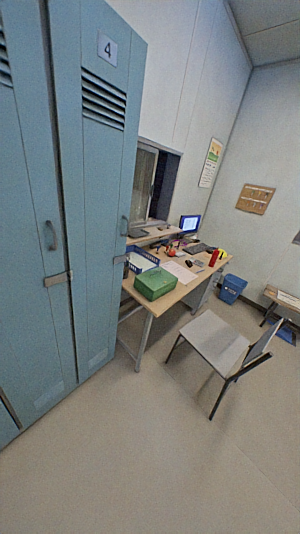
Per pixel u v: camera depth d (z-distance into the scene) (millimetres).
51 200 498
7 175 404
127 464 893
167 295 1062
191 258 1578
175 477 882
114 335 1161
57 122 430
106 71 456
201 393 1253
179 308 2026
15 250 487
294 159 1668
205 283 1723
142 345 1140
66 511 746
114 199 661
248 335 1834
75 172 512
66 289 683
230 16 1216
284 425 1165
